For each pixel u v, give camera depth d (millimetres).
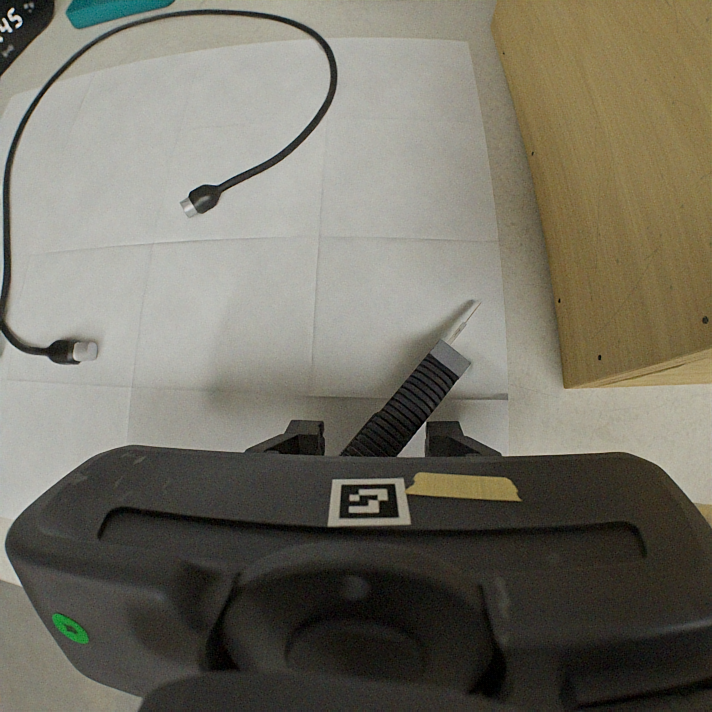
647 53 99
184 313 212
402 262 209
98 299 217
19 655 888
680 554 73
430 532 95
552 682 63
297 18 254
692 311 101
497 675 77
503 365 196
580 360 175
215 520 102
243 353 206
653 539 80
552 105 176
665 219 109
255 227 219
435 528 95
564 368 191
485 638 71
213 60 249
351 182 220
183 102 242
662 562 72
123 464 126
